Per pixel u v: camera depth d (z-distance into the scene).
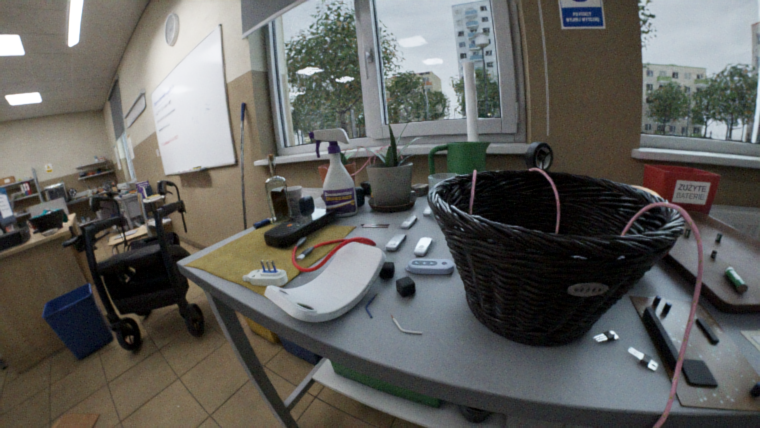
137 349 0.955
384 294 0.301
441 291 0.293
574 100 0.625
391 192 0.606
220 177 1.675
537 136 0.721
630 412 0.100
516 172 0.314
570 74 0.604
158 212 0.984
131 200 2.617
